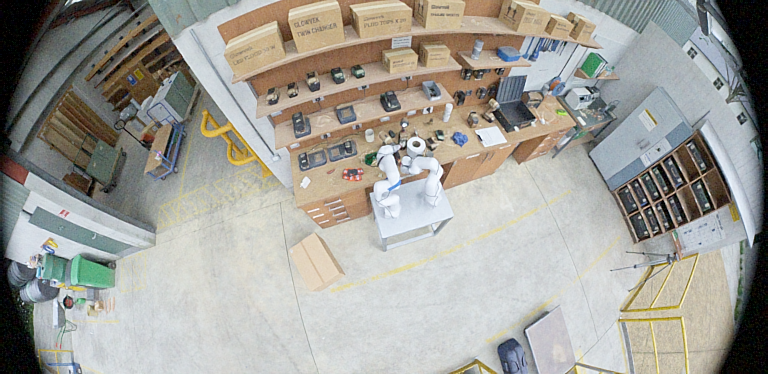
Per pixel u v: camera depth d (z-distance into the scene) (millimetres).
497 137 1966
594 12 1119
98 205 1418
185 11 605
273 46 861
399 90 1691
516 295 2110
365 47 1262
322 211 2001
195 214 2653
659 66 1201
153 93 3455
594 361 1526
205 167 3025
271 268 2339
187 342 1822
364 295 2213
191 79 4087
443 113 2108
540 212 2538
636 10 929
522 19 1010
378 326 2063
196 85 4285
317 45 947
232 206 2700
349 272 2325
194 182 2905
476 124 1969
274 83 1263
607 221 2392
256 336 1972
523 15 980
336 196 1775
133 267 2207
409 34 1016
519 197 2647
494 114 2074
